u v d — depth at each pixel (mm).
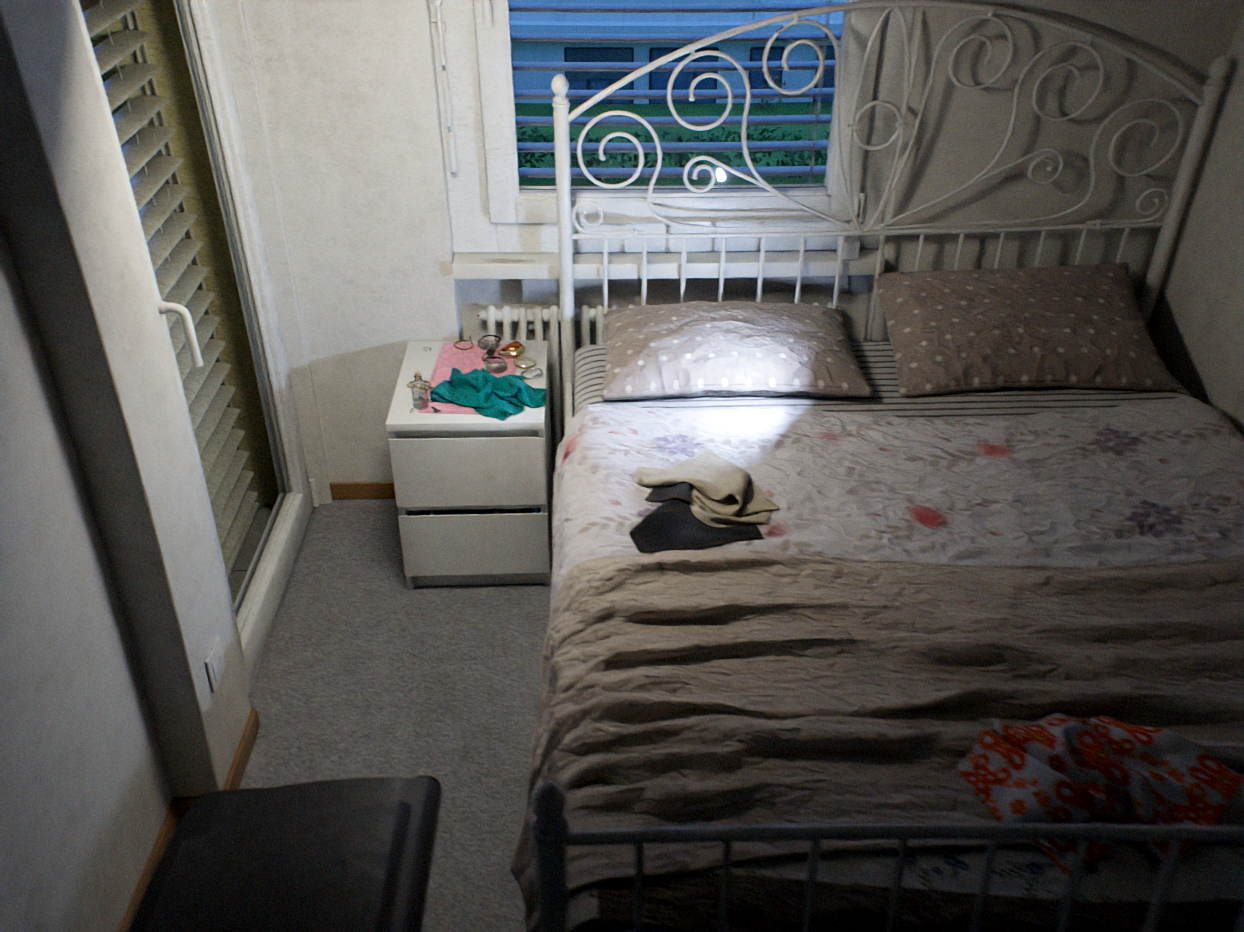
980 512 2549
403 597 3244
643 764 1879
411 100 3027
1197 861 1789
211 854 1798
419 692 2926
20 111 1803
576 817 1839
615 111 3005
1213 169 3129
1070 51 3050
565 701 2058
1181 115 3094
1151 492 2628
